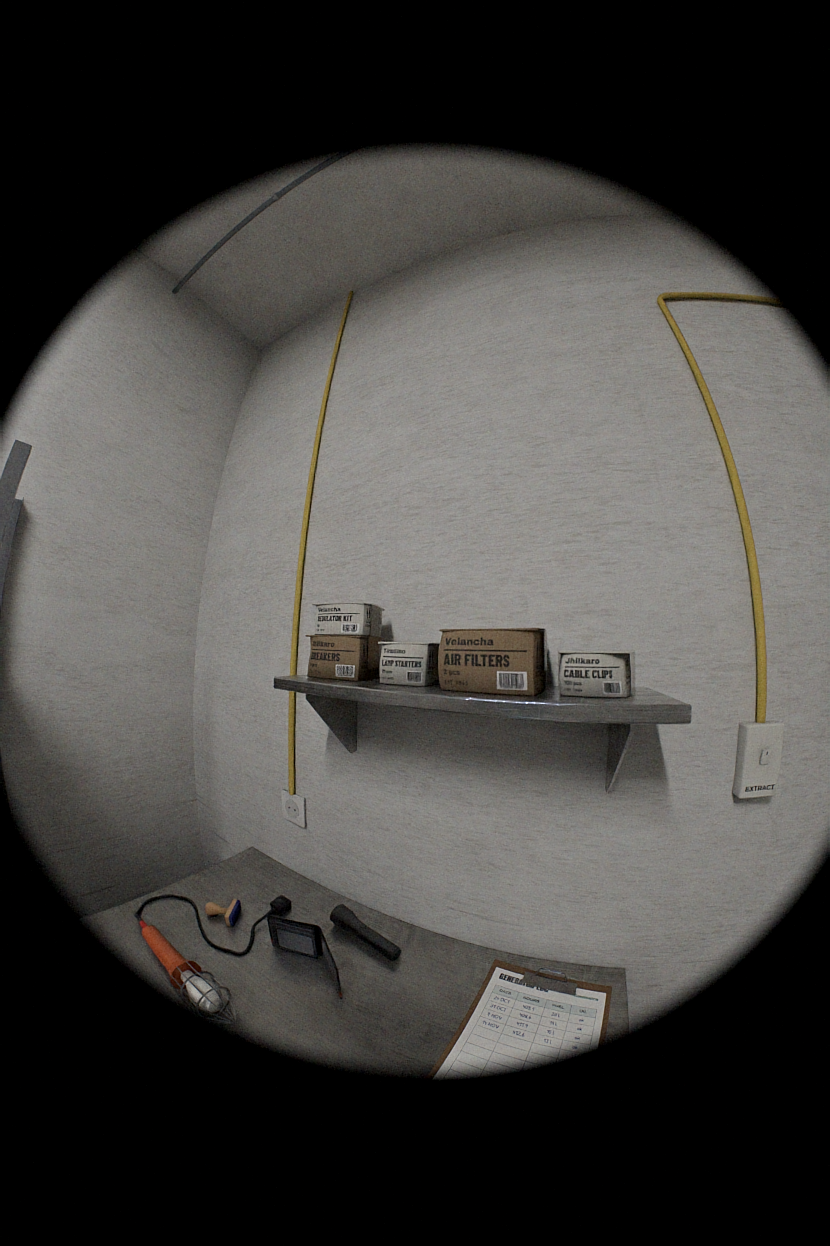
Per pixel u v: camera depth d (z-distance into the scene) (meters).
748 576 0.380
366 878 0.583
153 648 0.815
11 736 0.398
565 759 0.467
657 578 0.444
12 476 0.269
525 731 0.501
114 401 0.630
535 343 0.579
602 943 0.375
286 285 0.837
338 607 0.530
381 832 0.583
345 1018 0.278
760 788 0.308
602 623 0.473
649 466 0.464
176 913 0.414
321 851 0.640
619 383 0.496
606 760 0.441
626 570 0.466
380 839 0.582
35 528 0.484
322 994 0.320
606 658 0.353
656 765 0.407
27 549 0.469
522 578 0.537
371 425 0.738
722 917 0.297
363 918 0.527
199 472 0.952
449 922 0.495
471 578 0.576
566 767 0.465
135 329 0.617
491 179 0.476
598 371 0.515
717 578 0.403
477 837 0.505
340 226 0.635
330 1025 0.260
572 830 0.443
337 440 0.783
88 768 0.580
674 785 0.390
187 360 0.829
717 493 0.410
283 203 0.515
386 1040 0.244
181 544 0.908
